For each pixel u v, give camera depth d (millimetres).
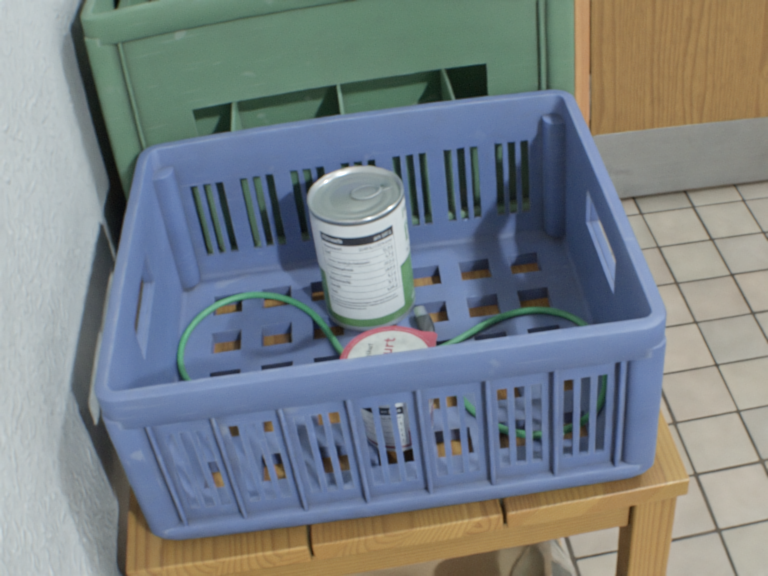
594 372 675
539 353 647
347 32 822
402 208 816
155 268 811
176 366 843
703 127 1965
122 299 695
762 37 1849
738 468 1559
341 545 730
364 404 664
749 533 1471
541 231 948
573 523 782
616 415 703
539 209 932
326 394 644
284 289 915
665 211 2030
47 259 692
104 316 840
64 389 693
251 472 760
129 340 702
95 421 762
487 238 944
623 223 723
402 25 827
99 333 815
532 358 649
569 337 643
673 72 1873
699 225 1992
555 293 887
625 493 748
